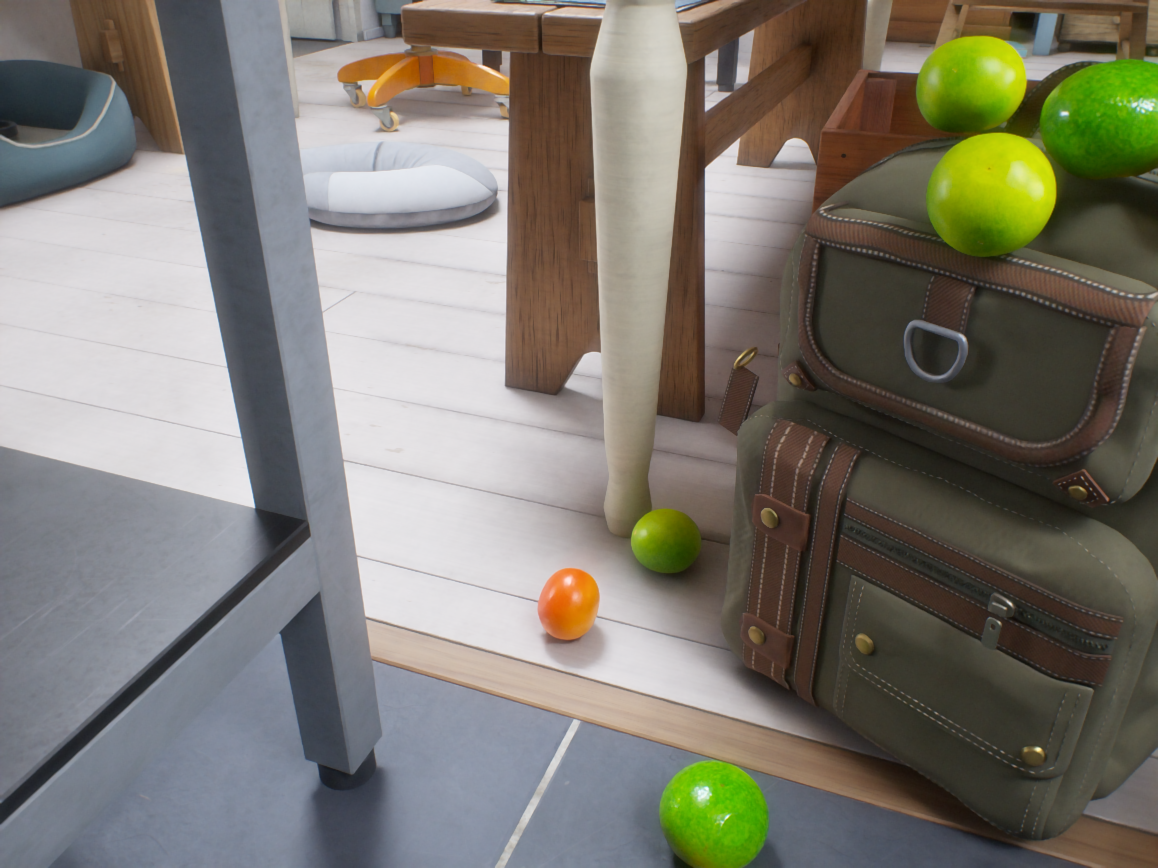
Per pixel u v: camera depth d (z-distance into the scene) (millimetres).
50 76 2108
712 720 747
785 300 680
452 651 812
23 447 1097
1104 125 483
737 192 1965
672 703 763
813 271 602
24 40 2401
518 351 1195
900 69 3172
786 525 677
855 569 648
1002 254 531
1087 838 656
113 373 1258
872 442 643
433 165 1787
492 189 1826
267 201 485
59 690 451
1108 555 537
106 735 447
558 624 795
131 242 1699
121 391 1215
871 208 603
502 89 2486
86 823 446
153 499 588
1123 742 625
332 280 1543
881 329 585
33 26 2416
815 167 2130
